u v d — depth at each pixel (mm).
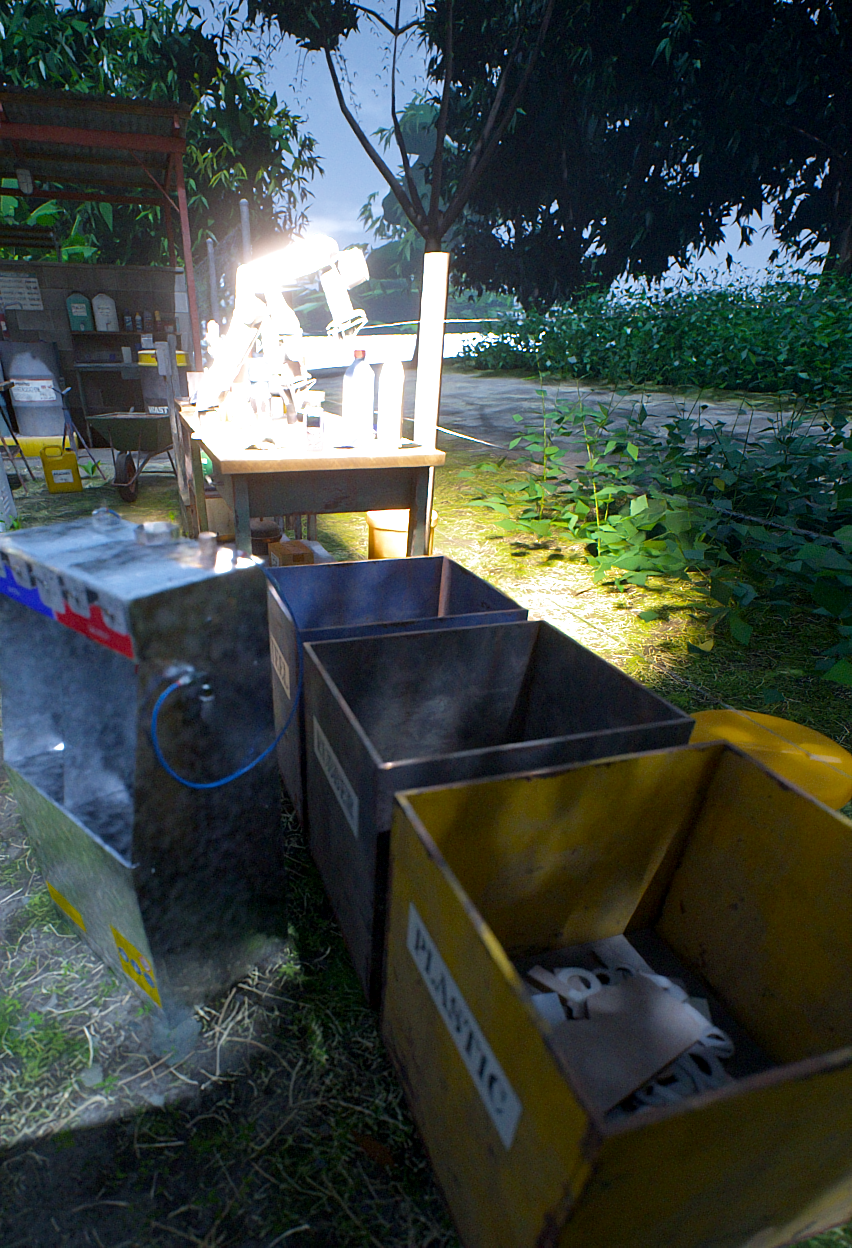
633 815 1017
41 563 938
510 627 1394
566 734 1383
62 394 5547
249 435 1819
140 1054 1195
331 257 1715
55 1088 1138
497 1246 753
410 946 898
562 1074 538
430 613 1922
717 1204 681
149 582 860
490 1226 765
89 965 1365
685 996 1060
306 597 1788
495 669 1444
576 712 1336
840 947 852
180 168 5908
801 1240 904
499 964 628
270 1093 1136
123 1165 1032
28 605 1033
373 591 1834
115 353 8035
